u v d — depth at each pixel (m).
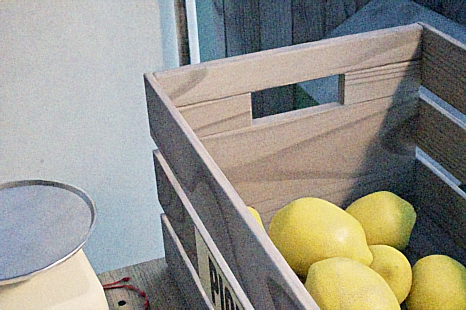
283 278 0.427
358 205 0.763
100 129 1.403
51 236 0.532
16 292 0.532
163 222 0.761
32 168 1.390
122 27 1.331
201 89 0.709
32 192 0.584
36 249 0.519
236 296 0.539
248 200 0.785
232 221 0.505
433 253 0.784
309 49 0.731
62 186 0.586
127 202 1.493
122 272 0.800
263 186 0.783
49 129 1.368
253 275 0.485
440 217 0.816
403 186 0.851
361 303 0.558
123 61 1.360
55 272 0.551
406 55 0.773
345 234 0.641
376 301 0.558
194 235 0.631
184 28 1.307
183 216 0.658
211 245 0.593
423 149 0.821
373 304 0.557
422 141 0.819
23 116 1.339
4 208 0.567
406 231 0.751
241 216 0.484
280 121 0.756
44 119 1.356
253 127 0.748
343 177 0.815
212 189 0.539
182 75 0.696
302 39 2.173
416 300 0.660
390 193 0.767
